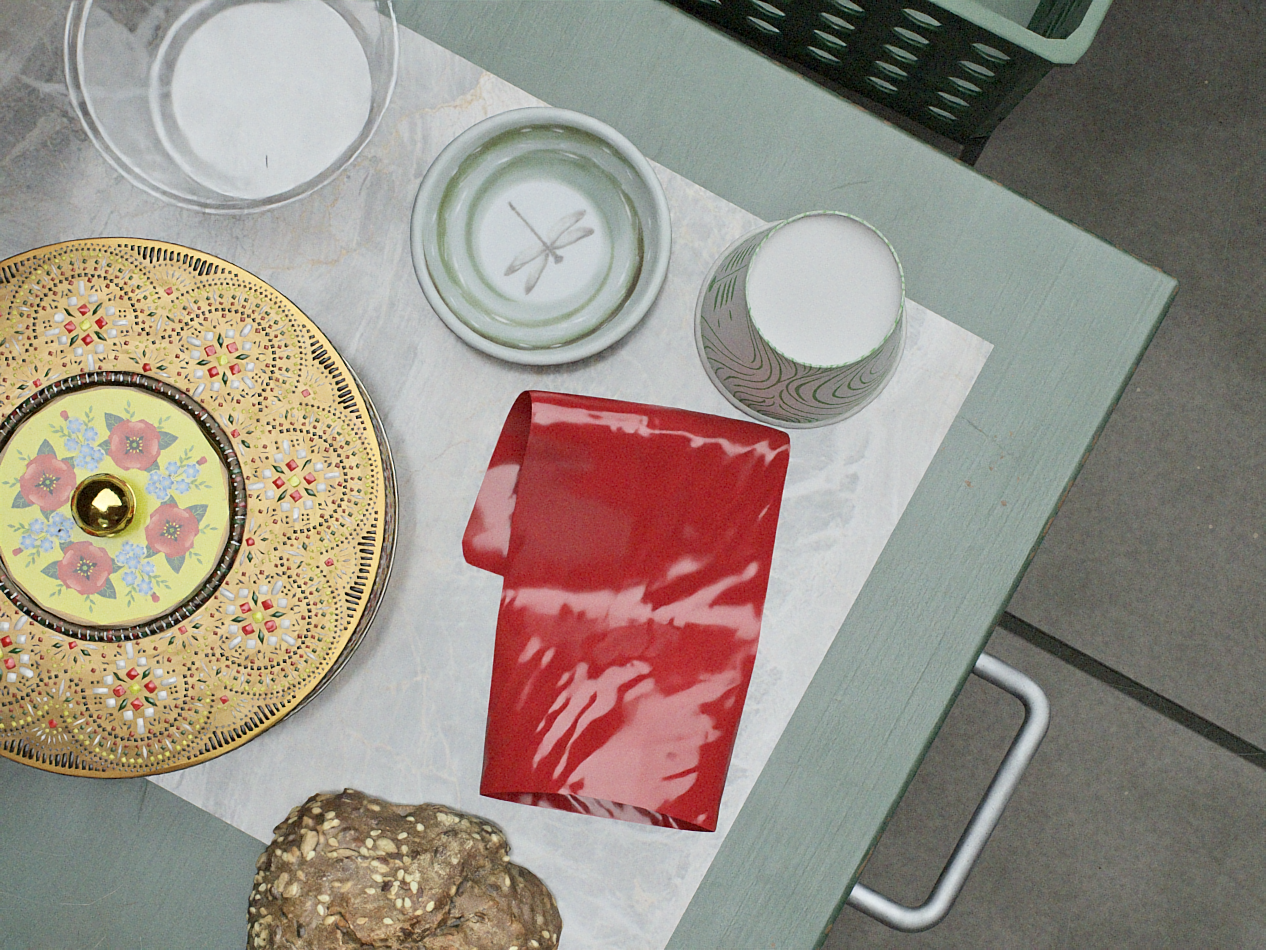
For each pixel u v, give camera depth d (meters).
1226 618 1.512
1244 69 1.524
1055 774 1.508
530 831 0.925
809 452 0.930
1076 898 1.505
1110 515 1.514
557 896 0.924
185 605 0.853
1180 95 1.523
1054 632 1.511
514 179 0.924
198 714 0.855
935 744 1.508
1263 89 1.524
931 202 0.935
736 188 0.934
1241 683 1.511
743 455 0.909
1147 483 1.515
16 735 0.855
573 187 0.924
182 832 0.924
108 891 0.923
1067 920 1.505
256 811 0.924
